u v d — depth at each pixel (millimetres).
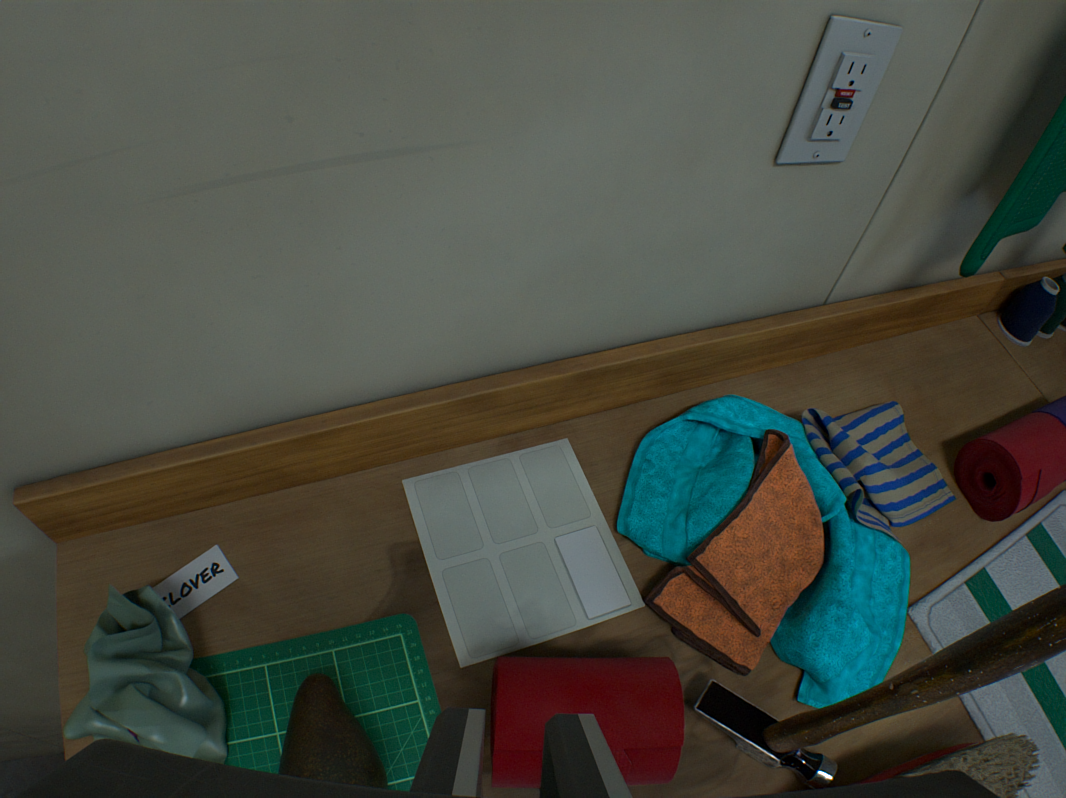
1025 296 686
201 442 429
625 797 74
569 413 553
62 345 318
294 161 296
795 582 448
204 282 331
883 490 523
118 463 408
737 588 446
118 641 335
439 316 427
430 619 443
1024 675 444
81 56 209
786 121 390
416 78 286
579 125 342
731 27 318
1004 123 464
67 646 385
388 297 396
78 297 300
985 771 337
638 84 332
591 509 511
